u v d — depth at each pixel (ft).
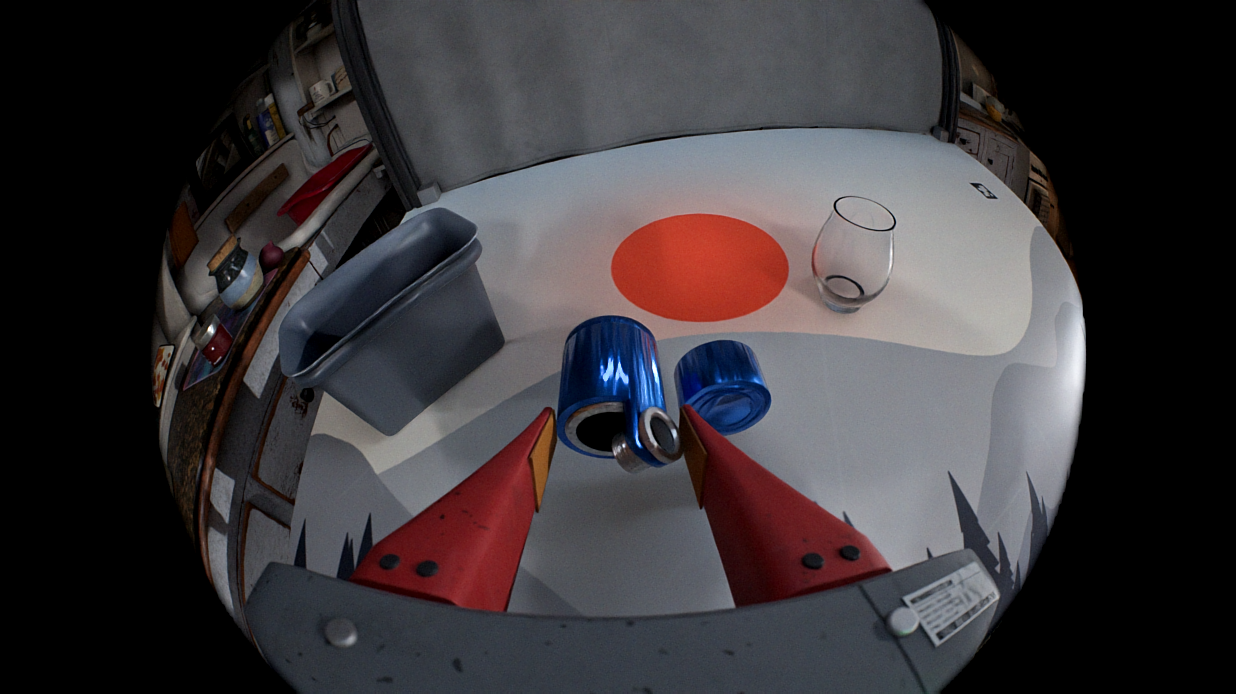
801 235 1.532
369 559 0.201
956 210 1.575
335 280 1.057
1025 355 0.931
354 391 0.956
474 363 1.268
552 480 1.001
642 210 1.817
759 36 1.917
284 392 1.898
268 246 1.888
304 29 2.236
